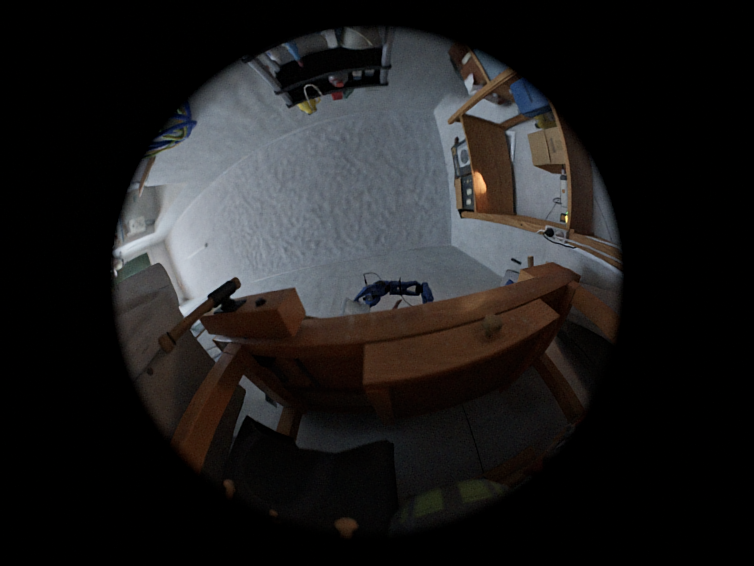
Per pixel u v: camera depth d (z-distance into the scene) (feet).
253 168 5.167
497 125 1.555
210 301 0.661
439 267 5.270
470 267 4.852
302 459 0.429
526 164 1.650
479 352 0.575
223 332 0.874
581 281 1.002
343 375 1.289
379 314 1.021
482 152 2.083
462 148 2.501
